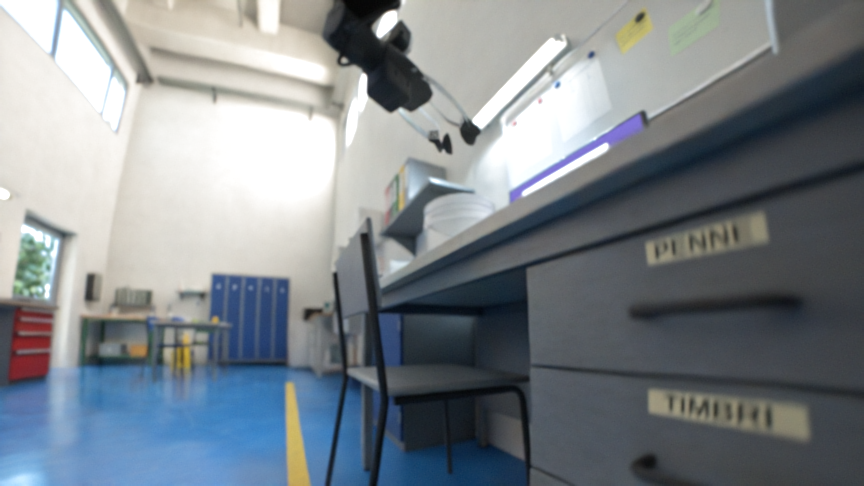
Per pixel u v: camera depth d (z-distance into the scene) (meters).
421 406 1.375
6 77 2.670
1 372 2.232
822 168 0.143
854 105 0.137
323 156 6.658
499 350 1.264
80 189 3.850
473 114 1.607
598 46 0.859
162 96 5.292
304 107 6.347
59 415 1.524
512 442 1.259
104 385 2.615
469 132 0.451
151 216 5.126
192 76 5.559
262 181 6.055
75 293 3.936
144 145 5.121
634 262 0.263
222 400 2.308
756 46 0.519
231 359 5.106
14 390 2.102
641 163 0.223
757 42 0.518
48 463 0.934
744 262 0.181
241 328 5.224
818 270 0.147
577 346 0.322
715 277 0.199
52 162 3.259
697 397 0.207
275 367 5.093
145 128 5.138
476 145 1.581
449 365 1.024
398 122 2.822
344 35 0.273
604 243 0.298
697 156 0.201
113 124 4.548
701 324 0.208
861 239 0.136
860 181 0.137
